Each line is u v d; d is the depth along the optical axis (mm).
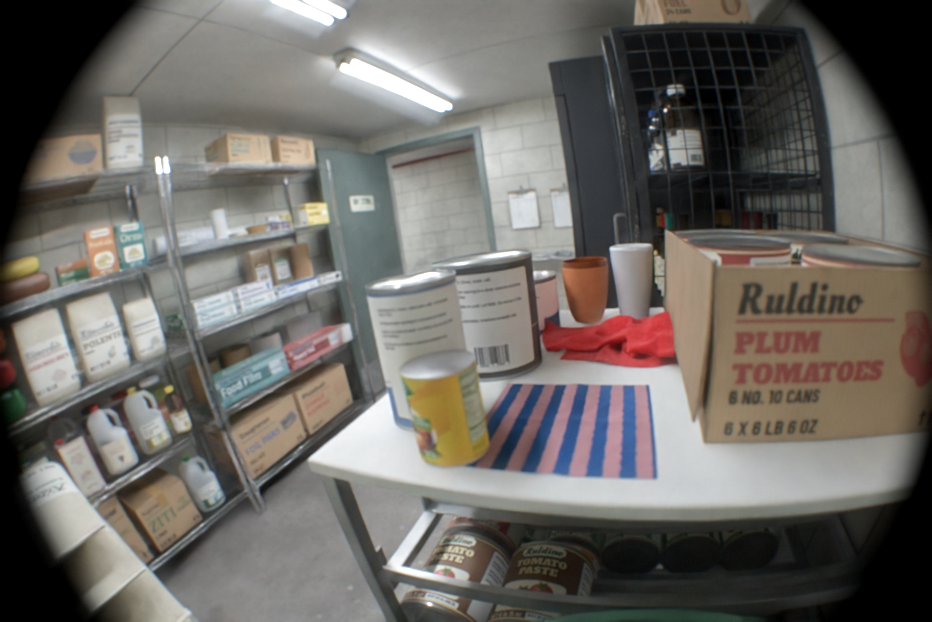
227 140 1633
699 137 754
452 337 438
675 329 525
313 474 2117
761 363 290
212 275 2010
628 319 673
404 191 4934
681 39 670
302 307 2743
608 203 1516
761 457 289
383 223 3231
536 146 2767
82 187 1052
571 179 1540
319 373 2434
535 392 514
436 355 409
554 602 396
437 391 351
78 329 987
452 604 513
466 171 4557
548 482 332
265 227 1992
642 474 314
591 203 1543
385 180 3240
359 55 1509
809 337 263
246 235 1771
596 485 315
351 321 2856
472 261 578
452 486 347
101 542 551
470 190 4620
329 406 2417
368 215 3035
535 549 595
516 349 563
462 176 4596
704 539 726
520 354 568
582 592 519
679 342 476
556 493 315
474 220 4728
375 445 435
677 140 769
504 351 558
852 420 258
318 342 2329
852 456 240
